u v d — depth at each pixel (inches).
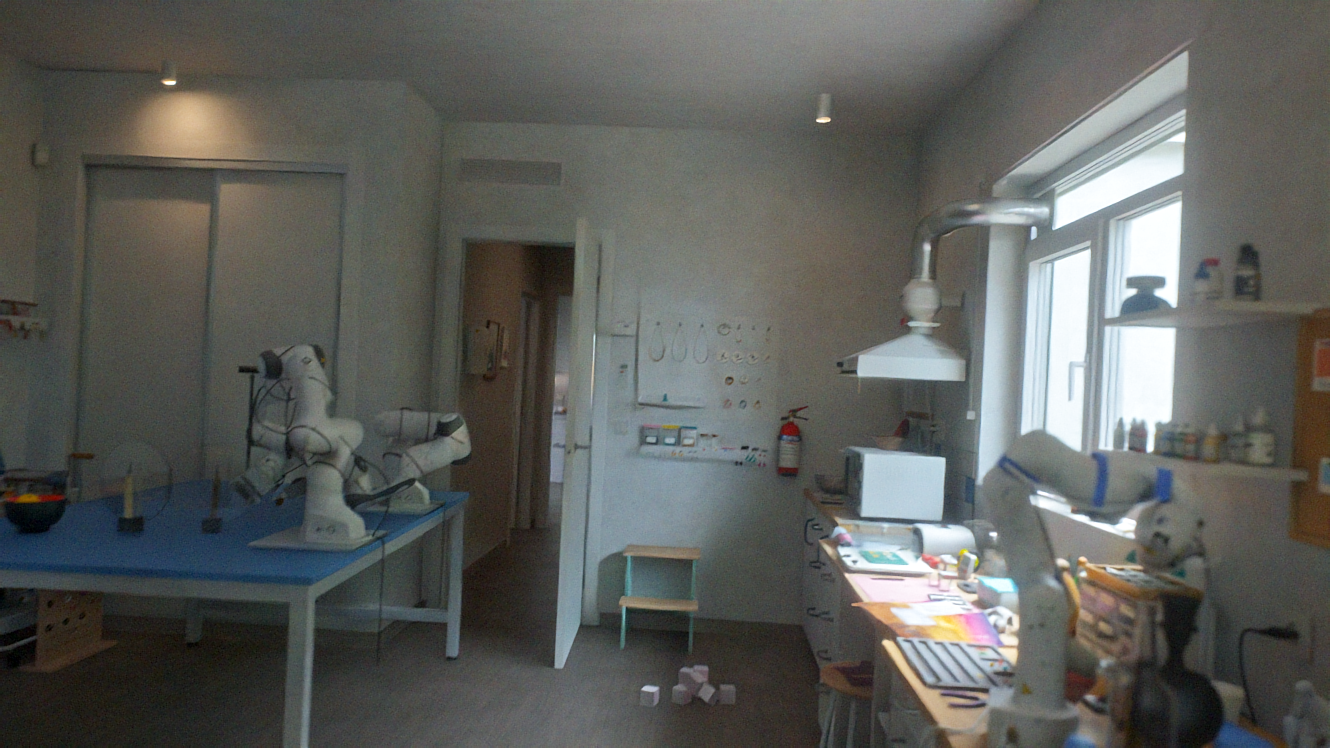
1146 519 55.38
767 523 187.82
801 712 144.13
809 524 179.66
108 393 172.47
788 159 187.89
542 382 308.65
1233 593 70.54
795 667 167.31
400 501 139.64
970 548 117.17
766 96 165.40
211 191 169.55
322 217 168.91
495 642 173.62
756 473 187.98
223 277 169.85
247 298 169.60
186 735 123.62
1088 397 109.82
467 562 226.50
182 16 140.77
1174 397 80.83
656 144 189.33
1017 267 136.30
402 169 167.45
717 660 169.21
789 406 187.68
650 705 143.75
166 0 134.79
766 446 187.89
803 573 185.57
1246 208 71.34
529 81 163.58
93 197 172.58
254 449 169.41
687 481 188.71
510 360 264.83
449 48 148.92
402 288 170.67
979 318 139.94
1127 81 92.22
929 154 177.97
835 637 123.64
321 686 145.10
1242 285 63.54
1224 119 75.06
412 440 142.11
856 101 165.70
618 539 189.41
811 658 173.42
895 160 186.75
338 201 168.77
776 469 187.77
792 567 187.52
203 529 112.26
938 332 164.28
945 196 164.09
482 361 221.40
